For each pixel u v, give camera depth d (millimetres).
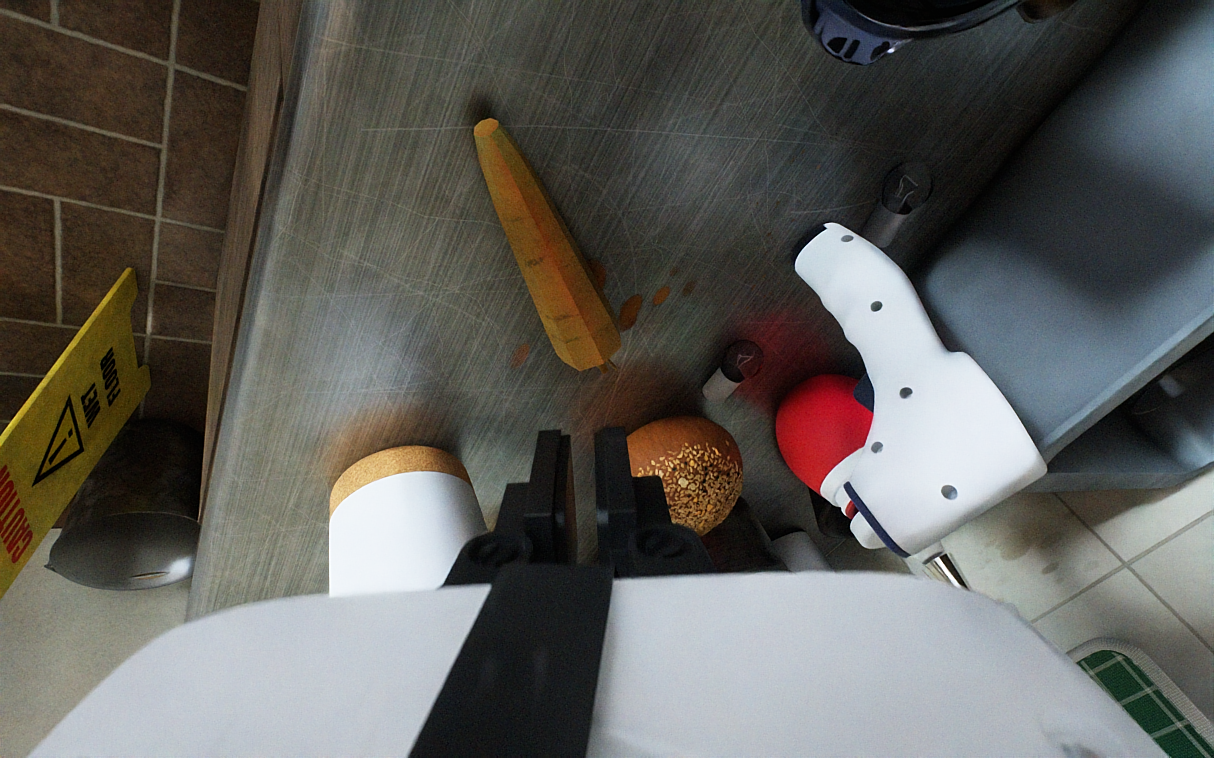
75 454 1024
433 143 221
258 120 604
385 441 320
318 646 62
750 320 353
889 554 639
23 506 904
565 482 120
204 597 363
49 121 917
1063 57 294
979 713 51
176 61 919
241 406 276
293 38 404
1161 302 262
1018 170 323
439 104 212
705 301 329
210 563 344
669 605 65
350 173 218
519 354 309
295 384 275
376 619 65
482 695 51
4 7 815
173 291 1162
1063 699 53
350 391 288
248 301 252
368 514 291
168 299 1170
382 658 60
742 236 305
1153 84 277
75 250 1054
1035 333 303
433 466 316
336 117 204
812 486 400
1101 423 405
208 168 1035
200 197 1063
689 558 96
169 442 1315
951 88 284
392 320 268
